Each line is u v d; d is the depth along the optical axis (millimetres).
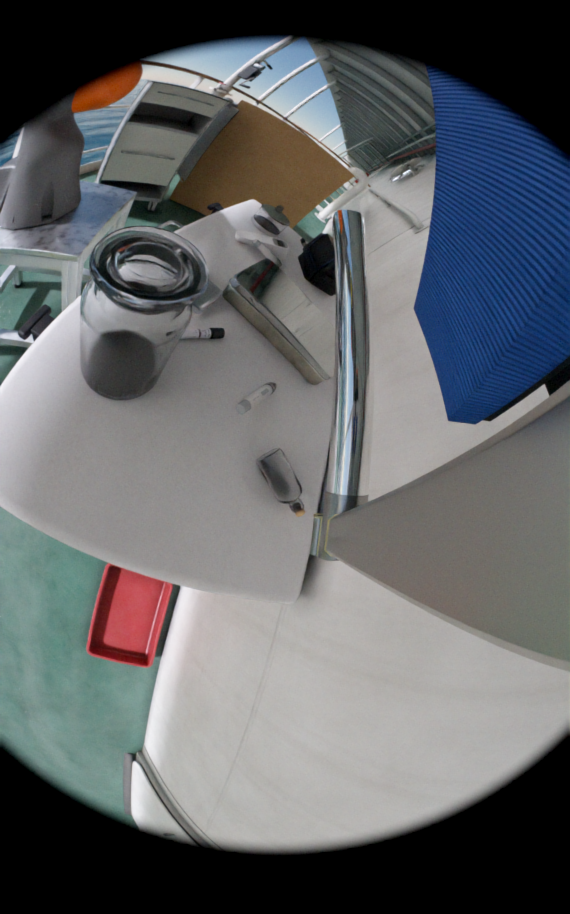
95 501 200
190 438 286
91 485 201
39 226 205
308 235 2242
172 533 245
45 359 182
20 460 154
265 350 404
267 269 387
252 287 347
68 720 238
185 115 418
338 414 90
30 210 152
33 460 164
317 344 421
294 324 392
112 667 477
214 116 397
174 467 265
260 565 305
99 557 192
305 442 414
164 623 658
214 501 287
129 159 485
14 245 173
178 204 1095
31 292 521
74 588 509
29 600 388
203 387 312
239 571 284
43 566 462
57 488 176
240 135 644
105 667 461
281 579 320
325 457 441
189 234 349
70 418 197
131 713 420
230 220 440
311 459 414
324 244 512
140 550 218
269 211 464
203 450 293
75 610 484
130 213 850
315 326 435
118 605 581
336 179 952
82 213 275
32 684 236
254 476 333
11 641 271
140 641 579
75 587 512
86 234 289
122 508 217
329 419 474
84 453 202
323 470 429
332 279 557
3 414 144
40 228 208
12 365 486
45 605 421
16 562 401
